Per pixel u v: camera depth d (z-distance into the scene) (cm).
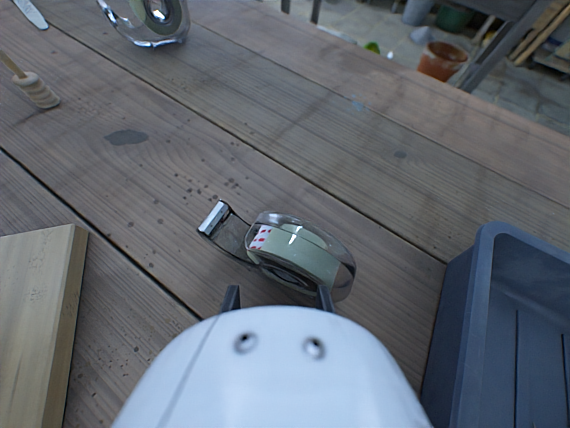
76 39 27.6
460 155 24.7
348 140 23.7
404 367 14.0
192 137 21.5
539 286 15.3
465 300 13.0
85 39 27.5
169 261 15.6
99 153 19.5
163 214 17.3
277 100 25.7
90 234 15.9
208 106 23.9
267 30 33.8
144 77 25.2
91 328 13.2
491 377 14.0
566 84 209.8
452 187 21.9
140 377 12.4
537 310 16.4
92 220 16.5
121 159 19.4
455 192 21.7
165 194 18.2
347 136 24.0
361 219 19.0
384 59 33.3
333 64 31.0
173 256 15.8
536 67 221.3
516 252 14.4
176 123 22.2
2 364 10.9
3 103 21.1
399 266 17.3
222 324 5.3
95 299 14.0
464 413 9.1
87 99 22.5
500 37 108.5
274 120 24.0
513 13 78.9
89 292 14.1
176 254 15.9
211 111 23.6
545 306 16.2
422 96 29.4
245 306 14.7
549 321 16.2
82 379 12.1
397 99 28.5
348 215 19.1
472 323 10.9
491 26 243.7
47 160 18.6
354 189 20.5
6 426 9.9
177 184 18.8
